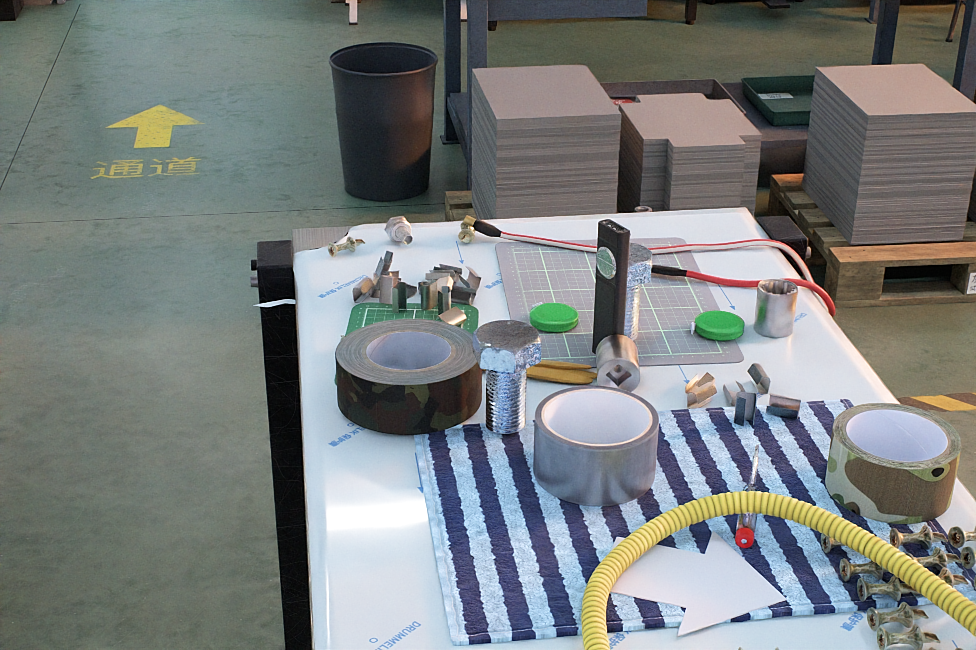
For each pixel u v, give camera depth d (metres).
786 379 1.360
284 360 1.644
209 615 2.528
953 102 3.593
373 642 1.015
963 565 1.093
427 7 6.181
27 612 2.531
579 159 3.436
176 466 2.953
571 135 3.403
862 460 1.131
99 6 6.151
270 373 1.649
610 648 1.011
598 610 1.015
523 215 3.481
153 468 2.946
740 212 1.728
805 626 1.034
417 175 4.232
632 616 1.035
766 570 1.086
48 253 3.884
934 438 1.182
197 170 4.443
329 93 5.126
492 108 3.424
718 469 1.211
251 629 2.495
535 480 1.194
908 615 1.026
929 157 3.572
